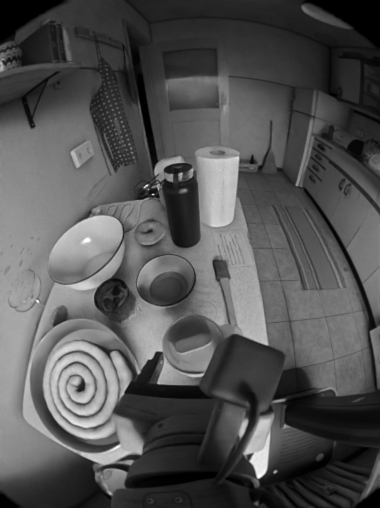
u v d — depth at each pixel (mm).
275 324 1075
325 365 837
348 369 765
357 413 185
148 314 416
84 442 221
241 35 742
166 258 448
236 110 1746
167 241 554
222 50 941
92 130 623
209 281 456
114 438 238
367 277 961
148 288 438
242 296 422
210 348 224
